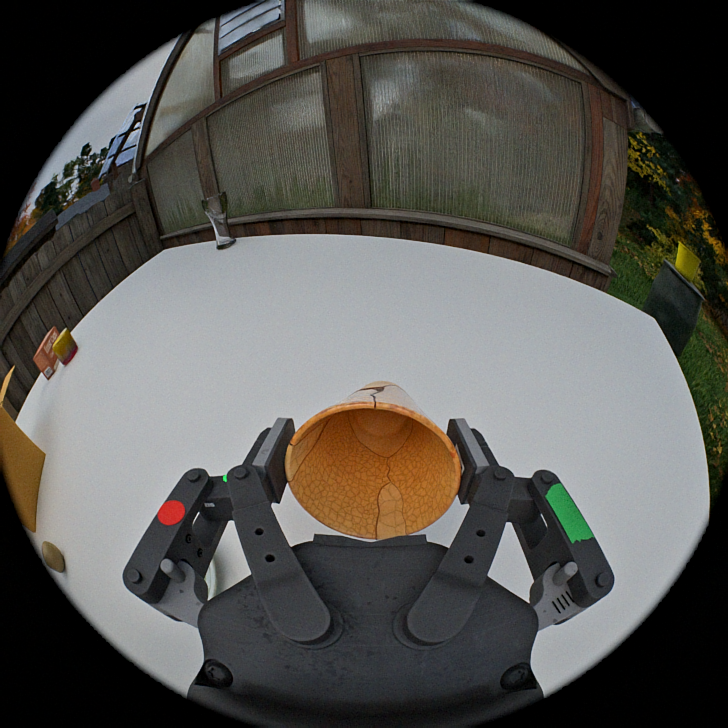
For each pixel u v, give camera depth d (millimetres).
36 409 257
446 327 335
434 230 681
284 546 51
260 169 737
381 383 162
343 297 399
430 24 165
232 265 559
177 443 232
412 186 633
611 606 60
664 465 137
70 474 172
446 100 389
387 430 180
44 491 122
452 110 408
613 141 209
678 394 195
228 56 299
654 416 189
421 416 91
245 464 85
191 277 557
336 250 542
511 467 198
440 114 431
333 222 790
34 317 464
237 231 964
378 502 127
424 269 453
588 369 265
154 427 246
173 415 259
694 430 137
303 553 54
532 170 440
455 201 615
